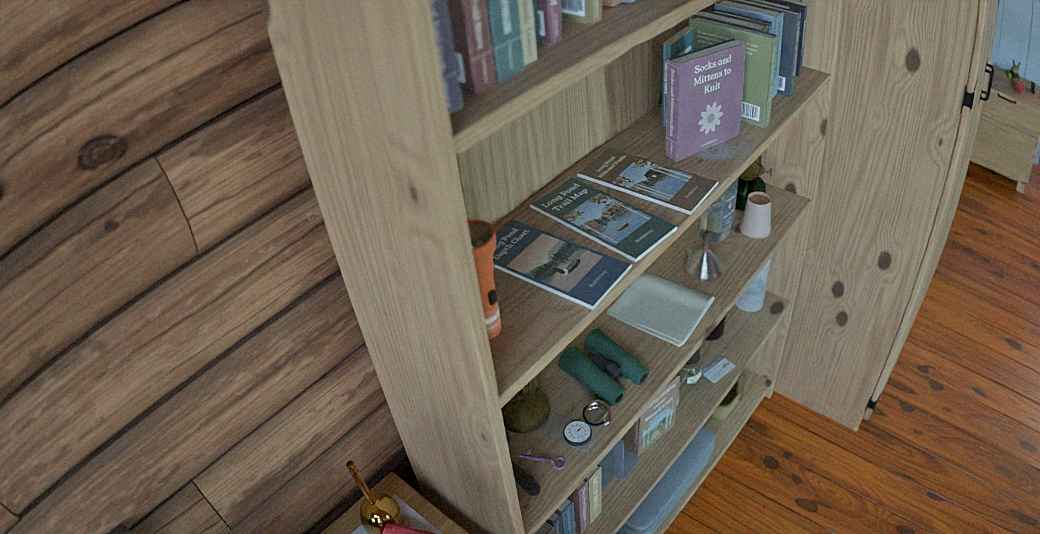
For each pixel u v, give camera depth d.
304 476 1.080
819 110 1.516
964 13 1.144
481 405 0.818
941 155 1.371
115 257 0.673
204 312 0.795
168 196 0.706
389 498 1.094
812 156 1.600
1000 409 1.959
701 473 1.900
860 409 1.963
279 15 0.645
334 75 0.634
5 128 0.519
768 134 1.245
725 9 1.300
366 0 0.532
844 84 1.468
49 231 0.616
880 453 1.942
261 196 0.813
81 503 0.724
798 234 1.759
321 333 0.961
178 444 0.824
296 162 0.828
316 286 0.971
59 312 0.634
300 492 1.069
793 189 1.694
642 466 1.540
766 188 1.726
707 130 1.197
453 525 1.093
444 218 0.636
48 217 0.608
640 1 0.840
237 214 0.796
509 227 1.083
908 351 2.245
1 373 0.589
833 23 1.364
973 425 1.939
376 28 0.545
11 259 0.585
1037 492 1.654
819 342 1.953
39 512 0.681
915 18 1.242
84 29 0.551
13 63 0.495
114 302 0.703
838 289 1.802
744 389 2.010
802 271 1.863
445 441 0.986
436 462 1.077
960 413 1.990
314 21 0.605
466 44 0.625
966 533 1.640
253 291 0.842
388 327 0.888
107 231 0.660
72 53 0.560
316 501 1.090
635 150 1.239
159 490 0.818
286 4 0.624
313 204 0.888
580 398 1.266
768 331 1.819
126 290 0.709
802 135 1.588
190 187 0.726
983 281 2.457
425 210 0.653
